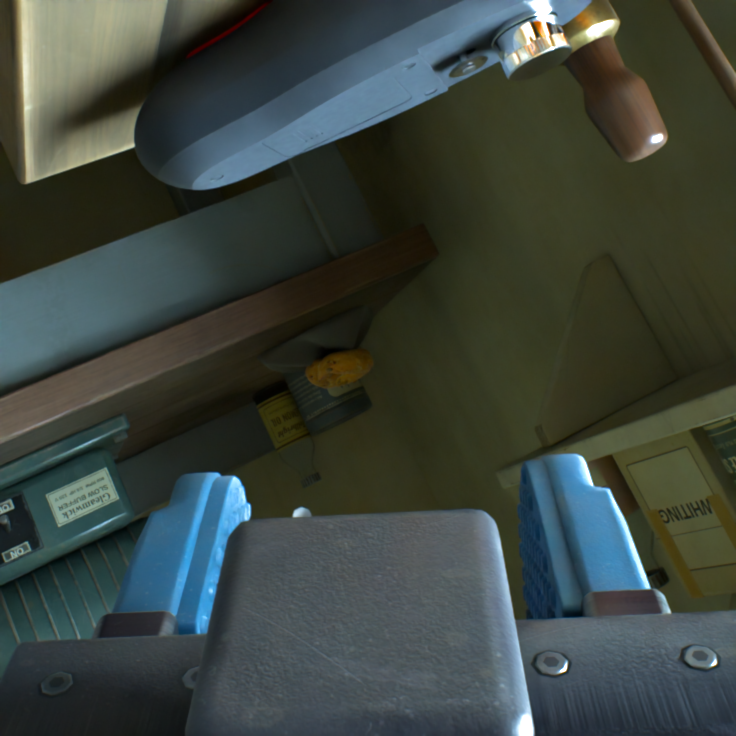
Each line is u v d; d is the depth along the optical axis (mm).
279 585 117
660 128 486
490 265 1454
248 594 116
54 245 1923
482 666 103
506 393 1541
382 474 1916
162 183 2014
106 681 137
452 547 121
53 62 401
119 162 2009
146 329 1268
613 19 495
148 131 428
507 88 1272
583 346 1153
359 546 123
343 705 100
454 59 420
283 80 405
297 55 402
